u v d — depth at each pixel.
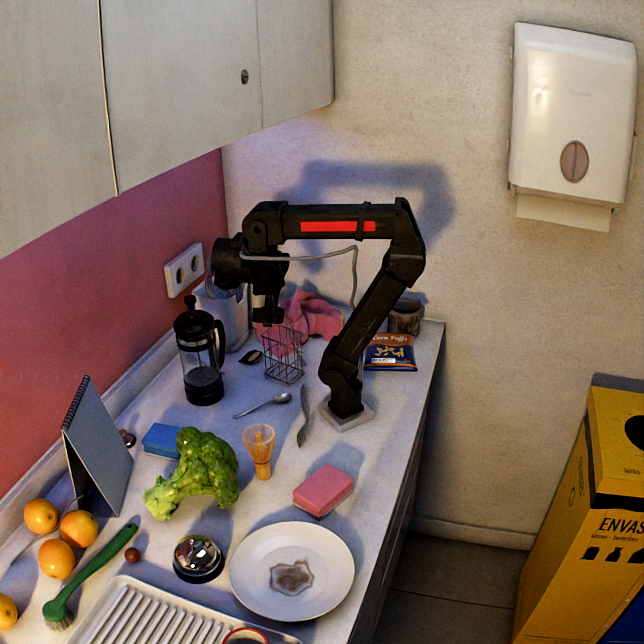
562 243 1.170
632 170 0.947
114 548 0.762
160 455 0.972
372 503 0.870
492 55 1.014
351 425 1.039
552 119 0.932
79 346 0.959
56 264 0.866
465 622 1.468
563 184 0.990
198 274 1.330
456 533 1.754
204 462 0.812
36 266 0.818
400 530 1.421
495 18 0.966
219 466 0.808
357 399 1.032
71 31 0.403
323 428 1.045
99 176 0.498
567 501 1.212
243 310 1.281
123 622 0.647
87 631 0.632
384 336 1.261
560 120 0.925
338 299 1.469
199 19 0.598
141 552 0.779
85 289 0.954
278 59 0.847
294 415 1.083
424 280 1.352
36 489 0.846
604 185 0.957
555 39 0.857
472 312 1.347
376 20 1.061
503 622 1.445
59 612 0.627
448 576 1.639
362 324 0.935
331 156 1.272
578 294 1.214
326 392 1.146
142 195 1.076
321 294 1.480
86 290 0.957
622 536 0.992
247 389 1.163
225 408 1.107
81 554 0.766
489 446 1.537
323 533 0.798
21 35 0.349
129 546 0.789
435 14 1.009
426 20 1.023
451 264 1.304
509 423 1.472
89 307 0.973
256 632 0.593
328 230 0.860
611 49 0.821
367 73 1.135
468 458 1.587
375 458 0.966
